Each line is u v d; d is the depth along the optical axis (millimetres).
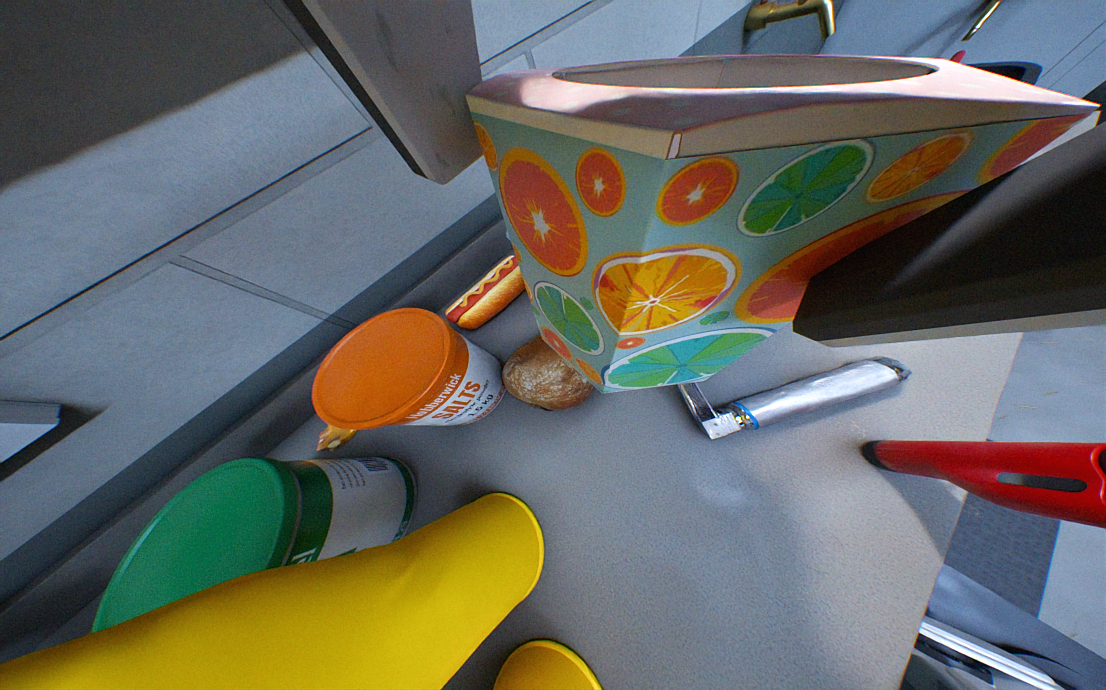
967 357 216
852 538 178
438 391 200
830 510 187
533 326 344
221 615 83
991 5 779
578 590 197
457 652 128
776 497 198
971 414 197
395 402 187
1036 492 108
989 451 127
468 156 61
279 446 339
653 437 240
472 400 246
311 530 173
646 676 168
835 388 204
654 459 230
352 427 183
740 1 537
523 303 370
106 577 284
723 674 161
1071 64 844
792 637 162
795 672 155
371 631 104
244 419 300
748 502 200
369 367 213
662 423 244
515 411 286
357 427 182
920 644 446
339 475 212
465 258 387
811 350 247
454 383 213
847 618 161
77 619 279
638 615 183
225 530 165
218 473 191
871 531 177
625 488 224
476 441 278
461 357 222
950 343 224
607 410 263
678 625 176
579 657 177
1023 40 853
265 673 80
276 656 84
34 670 60
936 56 959
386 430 313
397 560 131
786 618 166
